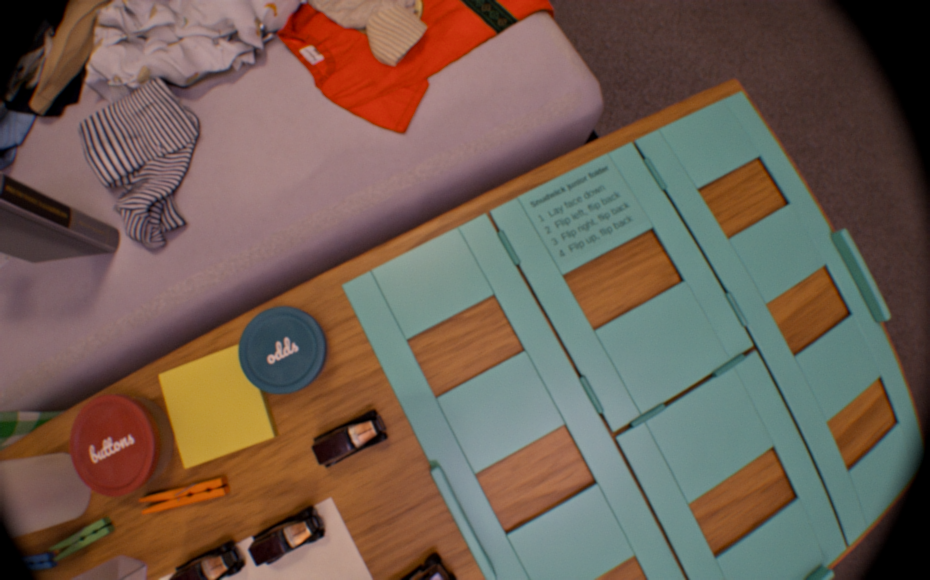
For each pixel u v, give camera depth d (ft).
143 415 0.970
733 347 1.085
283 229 1.698
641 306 1.101
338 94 1.769
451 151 1.759
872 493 1.021
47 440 1.050
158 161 1.666
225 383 1.050
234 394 1.046
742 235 1.135
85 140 1.581
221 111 1.775
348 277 1.128
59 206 1.352
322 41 1.802
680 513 1.018
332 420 1.070
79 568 0.995
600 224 1.134
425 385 1.065
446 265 1.114
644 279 1.134
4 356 1.596
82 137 1.585
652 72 3.956
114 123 1.649
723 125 1.188
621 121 3.863
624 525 1.014
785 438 1.048
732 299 1.095
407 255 1.117
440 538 1.028
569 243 1.125
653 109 3.889
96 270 1.660
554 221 1.134
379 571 1.013
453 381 1.088
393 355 1.076
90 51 1.723
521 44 1.834
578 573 0.996
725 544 1.025
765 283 1.114
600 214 1.138
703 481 1.031
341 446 0.963
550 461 1.059
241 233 1.685
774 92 3.952
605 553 1.003
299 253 1.739
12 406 1.603
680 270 1.117
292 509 1.035
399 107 1.757
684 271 1.116
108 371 1.739
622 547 1.006
